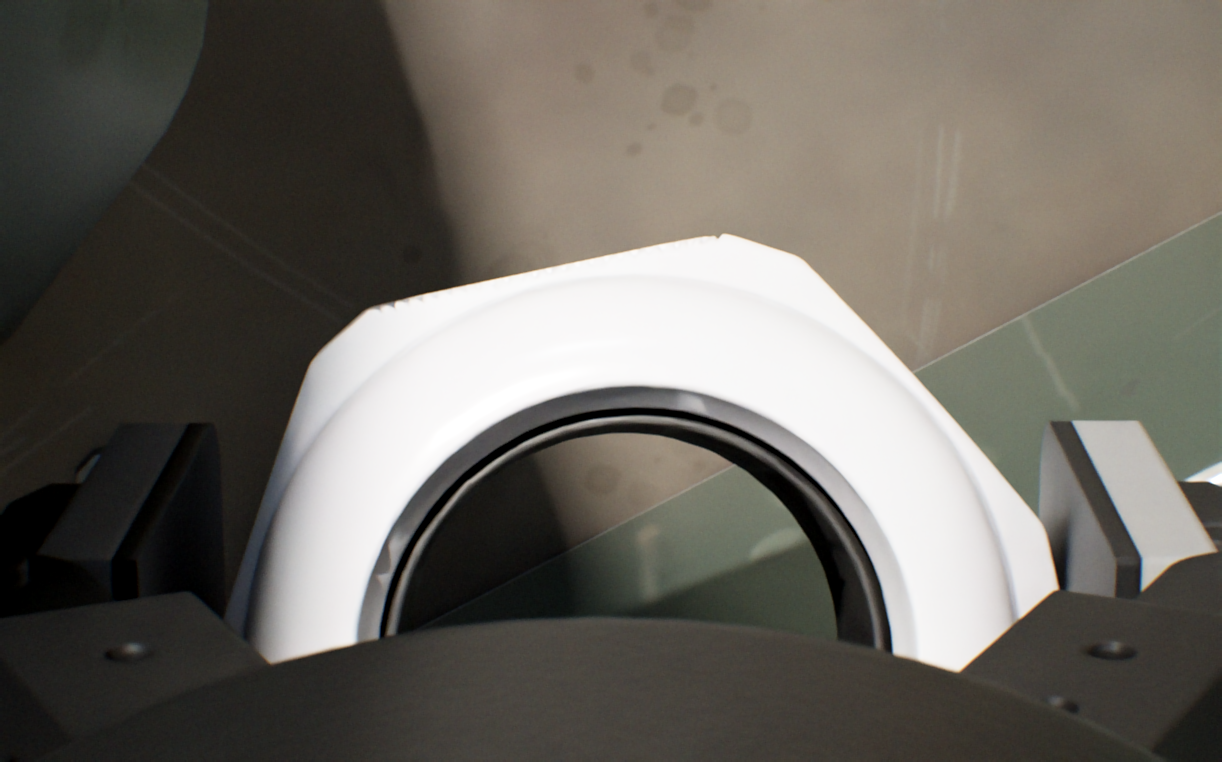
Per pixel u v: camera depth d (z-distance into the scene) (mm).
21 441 329
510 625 98
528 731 88
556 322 204
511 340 204
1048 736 95
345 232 322
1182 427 295
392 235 322
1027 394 316
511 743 87
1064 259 330
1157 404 301
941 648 203
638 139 320
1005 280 330
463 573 341
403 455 202
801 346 205
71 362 326
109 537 195
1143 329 315
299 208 320
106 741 97
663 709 90
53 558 188
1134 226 329
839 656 97
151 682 152
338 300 325
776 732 89
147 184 318
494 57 315
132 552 192
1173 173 326
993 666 153
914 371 333
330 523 202
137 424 222
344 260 323
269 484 210
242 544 337
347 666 96
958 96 321
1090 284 328
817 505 206
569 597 330
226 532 336
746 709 91
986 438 313
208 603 221
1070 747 95
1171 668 153
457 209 322
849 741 89
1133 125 324
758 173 323
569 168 321
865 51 318
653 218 324
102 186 195
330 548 202
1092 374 312
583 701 90
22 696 152
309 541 203
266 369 328
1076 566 208
